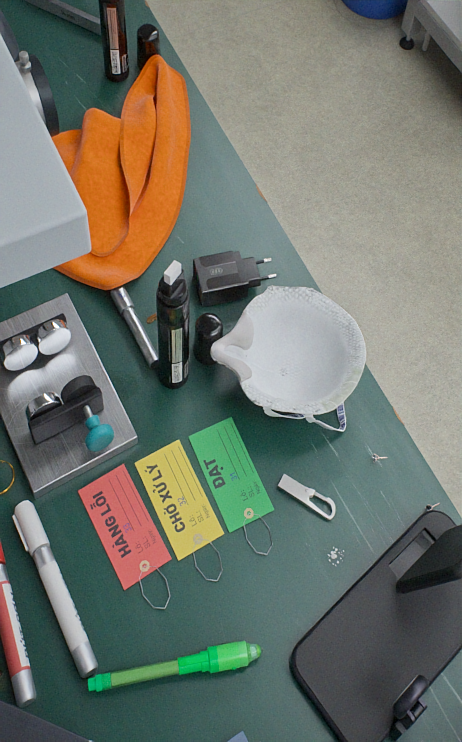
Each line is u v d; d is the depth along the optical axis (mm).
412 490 733
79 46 988
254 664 650
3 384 743
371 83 2275
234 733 625
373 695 635
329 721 625
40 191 277
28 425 697
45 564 661
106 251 830
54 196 276
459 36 2140
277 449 743
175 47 2292
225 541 697
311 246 1978
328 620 660
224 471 728
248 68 2272
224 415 756
